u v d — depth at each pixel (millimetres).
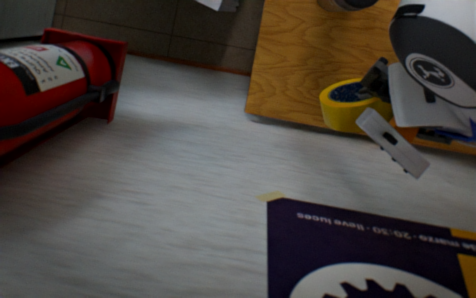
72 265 378
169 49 1720
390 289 428
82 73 655
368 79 552
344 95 673
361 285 426
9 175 520
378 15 981
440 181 802
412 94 414
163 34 1722
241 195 583
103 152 644
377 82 576
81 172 564
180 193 556
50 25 1608
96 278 367
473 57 314
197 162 674
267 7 980
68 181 532
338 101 611
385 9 982
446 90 349
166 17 1725
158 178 589
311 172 723
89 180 545
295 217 546
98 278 367
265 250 459
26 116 497
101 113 790
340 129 600
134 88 1101
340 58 977
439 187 767
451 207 681
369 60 978
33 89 516
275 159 755
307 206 585
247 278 405
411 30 335
